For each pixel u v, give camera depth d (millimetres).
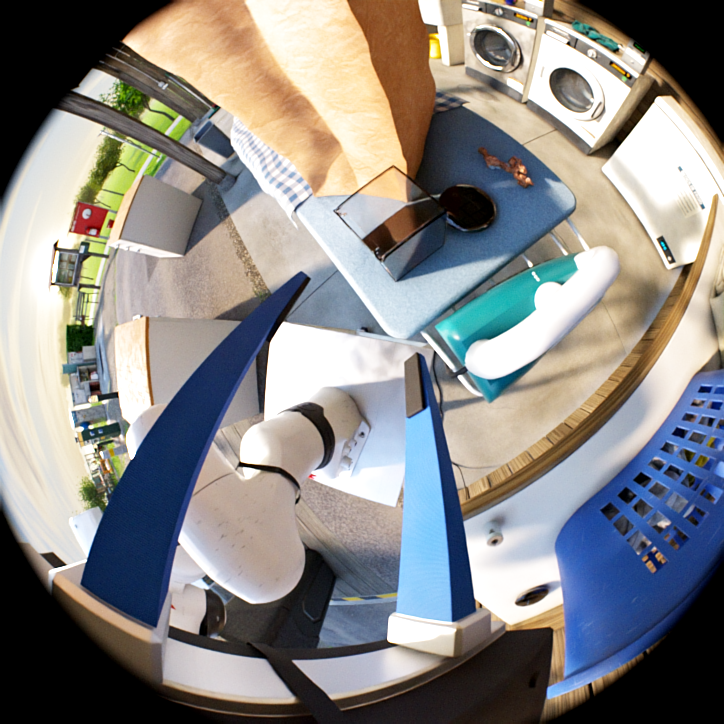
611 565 80
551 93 493
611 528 124
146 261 2001
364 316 1210
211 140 1174
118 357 832
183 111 1344
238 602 757
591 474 206
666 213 390
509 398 1038
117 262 2630
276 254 1341
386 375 451
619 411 193
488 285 1036
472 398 1089
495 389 210
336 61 66
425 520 56
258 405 1440
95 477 4248
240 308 1448
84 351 3164
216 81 63
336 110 127
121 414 2709
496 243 247
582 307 123
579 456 213
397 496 460
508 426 1043
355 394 470
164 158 2117
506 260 247
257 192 1380
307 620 820
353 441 438
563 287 134
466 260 259
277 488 202
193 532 114
